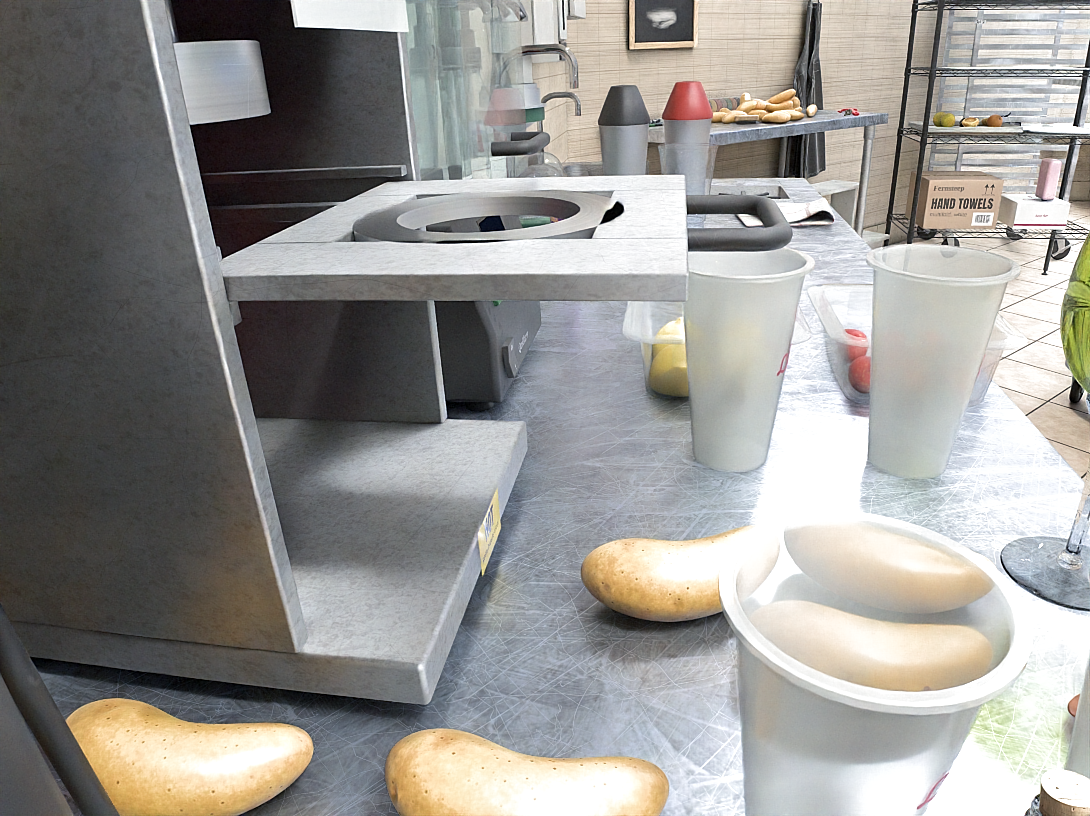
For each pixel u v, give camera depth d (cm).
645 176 44.7
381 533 42.9
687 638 39.7
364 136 47.0
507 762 28.2
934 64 332.6
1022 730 32.9
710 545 40.1
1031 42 504.5
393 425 55.6
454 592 38.1
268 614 33.3
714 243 31.0
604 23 299.7
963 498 50.3
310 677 34.7
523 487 54.5
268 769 29.8
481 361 63.0
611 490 53.5
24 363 29.5
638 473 55.5
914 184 381.2
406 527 43.4
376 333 52.9
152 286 27.0
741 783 31.5
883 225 464.0
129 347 28.3
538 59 216.2
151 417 29.6
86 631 36.2
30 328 28.7
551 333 83.9
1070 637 37.9
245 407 29.4
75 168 25.5
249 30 45.3
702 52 334.4
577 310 90.9
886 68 416.7
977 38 388.3
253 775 29.6
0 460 32.1
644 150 129.7
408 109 46.0
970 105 403.0
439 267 27.3
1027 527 46.9
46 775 13.2
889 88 424.2
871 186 444.4
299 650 34.3
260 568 32.2
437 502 45.7
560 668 38.2
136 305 27.5
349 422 56.4
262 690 37.6
